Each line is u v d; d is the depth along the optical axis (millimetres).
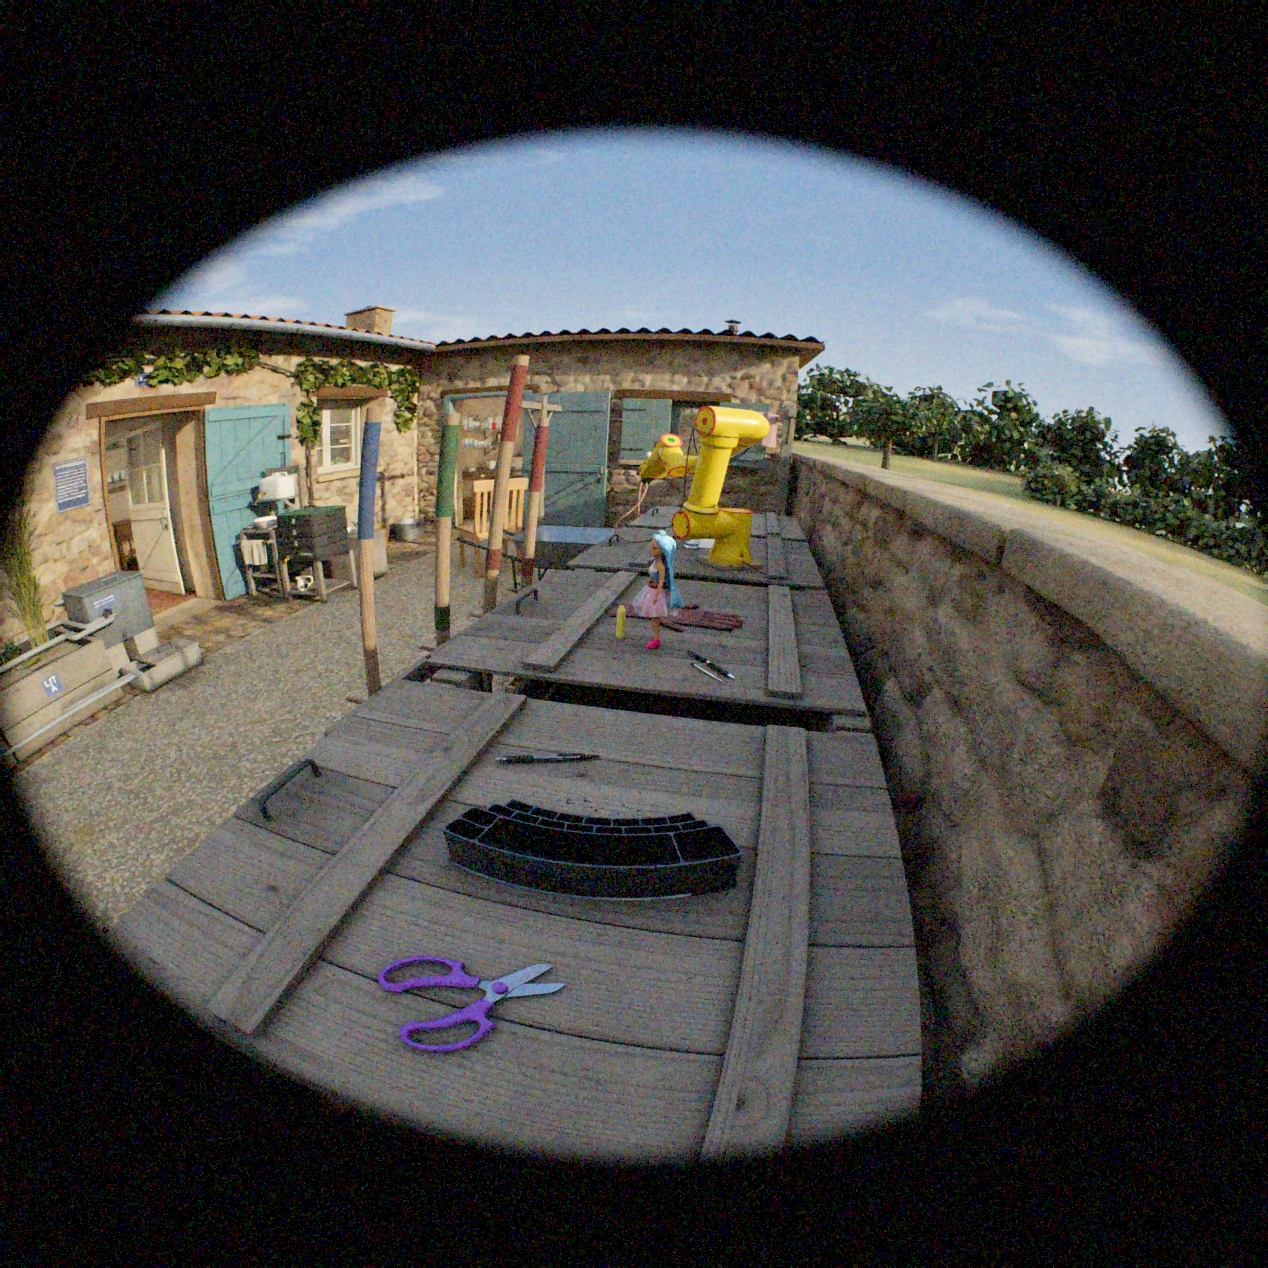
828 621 1397
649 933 480
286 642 3141
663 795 709
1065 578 428
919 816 797
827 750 820
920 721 930
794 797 682
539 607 1408
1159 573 395
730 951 456
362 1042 304
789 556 2119
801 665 1125
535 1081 295
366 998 357
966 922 501
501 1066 307
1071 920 318
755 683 1038
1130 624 318
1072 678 436
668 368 5350
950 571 864
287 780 617
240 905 432
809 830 618
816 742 842
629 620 1339
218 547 3671
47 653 1961
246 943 383
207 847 504
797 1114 255
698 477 1656
